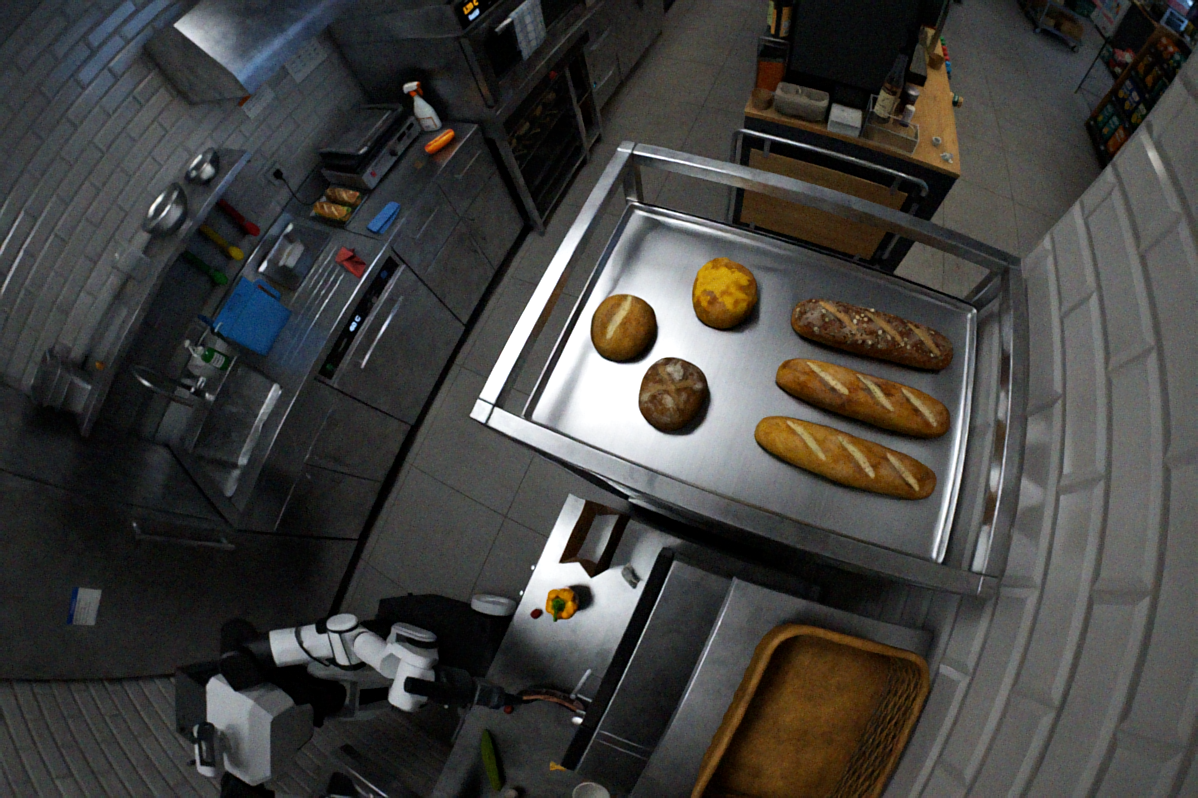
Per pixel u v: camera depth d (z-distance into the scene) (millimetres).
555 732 862
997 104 2780
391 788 837
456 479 2082
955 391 541
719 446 561
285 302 1558
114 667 628
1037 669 236
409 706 629
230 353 1499
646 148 627
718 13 3606
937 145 1422
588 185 2768
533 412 612
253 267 1634
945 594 452
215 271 1411
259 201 1572
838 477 497
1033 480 372
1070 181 2373
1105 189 330
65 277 825
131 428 1185
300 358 1428
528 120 2235
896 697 375
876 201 1655
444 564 1907
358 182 1696
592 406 606
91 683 535
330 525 1665
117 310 1029
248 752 513
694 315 643
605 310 610
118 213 975
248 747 519
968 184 2450
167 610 879
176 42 762
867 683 417
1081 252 372
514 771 815
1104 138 2333
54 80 558
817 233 1998
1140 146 260
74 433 827
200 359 1472
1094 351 323
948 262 2231
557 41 1944
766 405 575
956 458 501
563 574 1042
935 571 351
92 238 899
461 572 1884
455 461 2121
